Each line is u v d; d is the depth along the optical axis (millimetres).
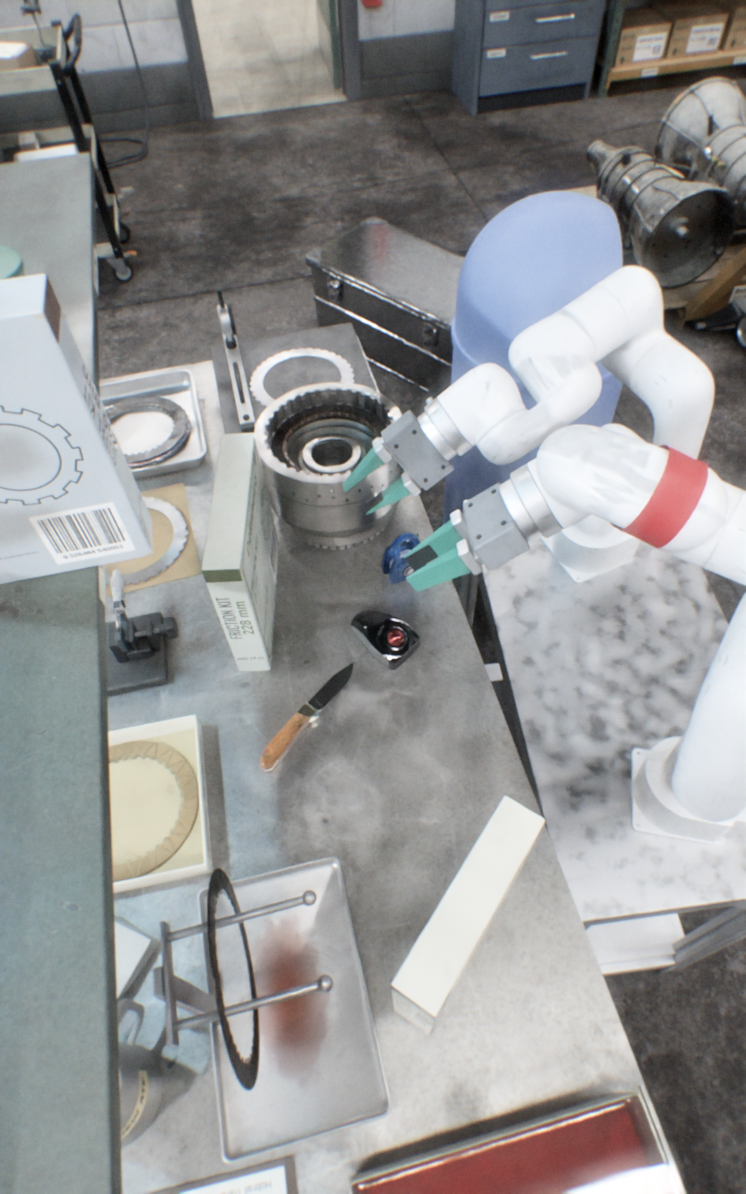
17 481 560
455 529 777
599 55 4473
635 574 1300
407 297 2619
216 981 593
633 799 1055
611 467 626
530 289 1550
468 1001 825
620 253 1549
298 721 1017
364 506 972
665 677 1177
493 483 2000
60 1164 406
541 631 1234
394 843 932
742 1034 1565
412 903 889
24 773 542
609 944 1540
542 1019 813
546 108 4385
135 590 1181
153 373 1513
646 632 1228
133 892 905
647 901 978
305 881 904
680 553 661
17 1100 424
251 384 1390
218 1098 757
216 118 4427
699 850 1015
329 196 3804
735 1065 1533
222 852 931
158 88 4226
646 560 1318
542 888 895
